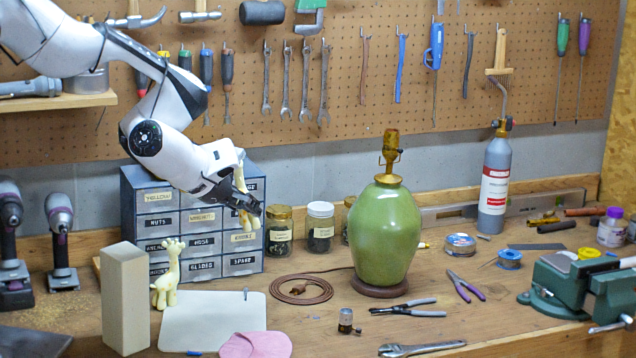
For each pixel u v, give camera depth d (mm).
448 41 2363
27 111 1980
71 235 2118
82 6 1955
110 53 1570
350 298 2078
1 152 1986
